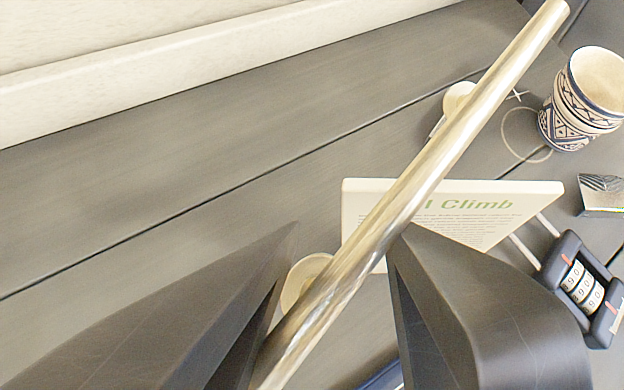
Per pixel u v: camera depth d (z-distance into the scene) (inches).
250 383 3.21
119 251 10.34
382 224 3.90
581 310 11.76
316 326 3.47
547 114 15.46
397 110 15.59
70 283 9.68
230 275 2.96
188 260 10.58
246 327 3.29
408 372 3.26
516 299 2.58
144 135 12.49
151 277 10.14
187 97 13.71
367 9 16.71
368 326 10.56
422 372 3.18
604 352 11.52
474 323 2.31
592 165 16.00
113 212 10.90
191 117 13.26
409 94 16.17
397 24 18.83
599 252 13.56
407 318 3.58
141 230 10.80
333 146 13.81
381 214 3.96
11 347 8.73
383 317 10.78
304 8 14.65
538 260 12.27
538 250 13.09
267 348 3.36
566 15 5.61
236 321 2.71
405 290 3.84
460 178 14.17
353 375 9.81
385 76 16.50
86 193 11.04
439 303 2.70
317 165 13.20
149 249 10.53
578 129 14.19
